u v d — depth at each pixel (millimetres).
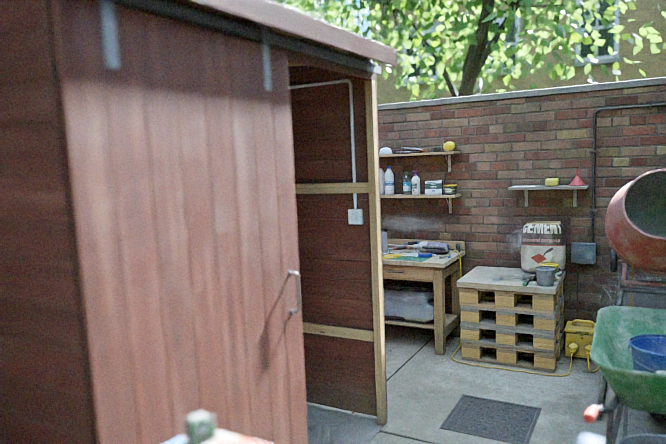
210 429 1419
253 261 1986
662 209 3384
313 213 3304
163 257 1606
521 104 4305
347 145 3131
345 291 3265
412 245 4868
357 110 3071
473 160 4543
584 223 4191
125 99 1475
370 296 3186
